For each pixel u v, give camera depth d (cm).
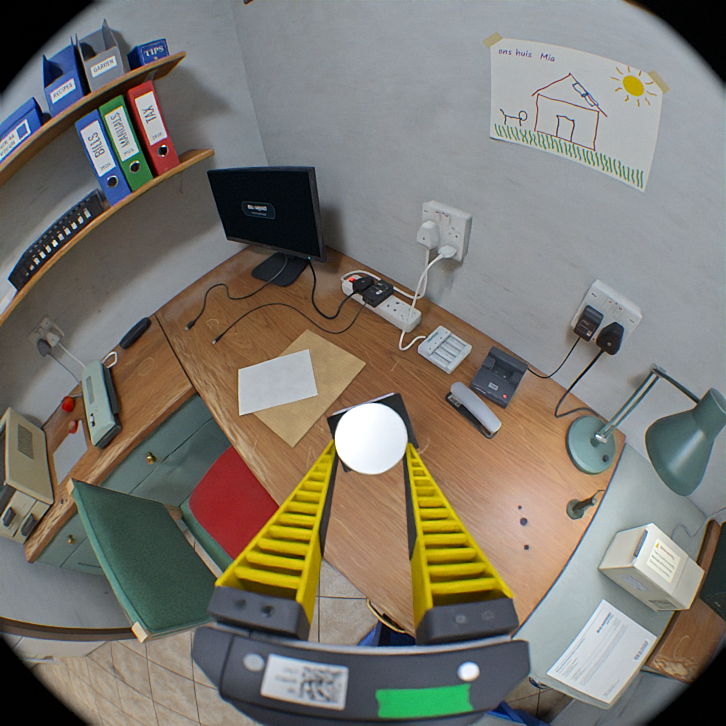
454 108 42.7
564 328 59.5
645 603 32.5
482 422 61.2
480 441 63.2
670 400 43.3
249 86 71.5
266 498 73.8
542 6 14.6
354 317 87.2
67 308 70.0
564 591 42.3
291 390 74.4
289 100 67.6
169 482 92.4
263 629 7.1
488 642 6.9
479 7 21.2
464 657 5.7
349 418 16.5
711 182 15.9
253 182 74.9
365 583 48.5
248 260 111.1
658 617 28.6
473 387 69.4
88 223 49.0
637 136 22.3
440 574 9.6
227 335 88.3
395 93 47.7
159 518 65.0
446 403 69.3
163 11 26.5
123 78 30.1
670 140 18.0
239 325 90.2
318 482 14.6
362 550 52.5
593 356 56.9
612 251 39.8
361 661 5.8
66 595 54.8
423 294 83.7
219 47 52.4
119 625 70.6
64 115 24.5
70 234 46.1
